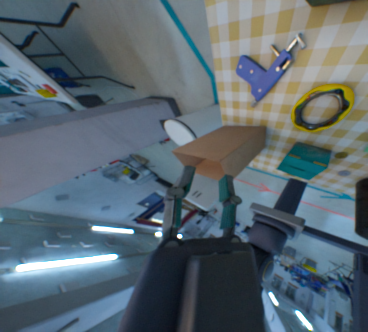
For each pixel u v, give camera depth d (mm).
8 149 698
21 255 2651
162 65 1028
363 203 271
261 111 310
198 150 272
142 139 1246
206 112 911
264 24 191
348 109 215
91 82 1853
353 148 278
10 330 1224
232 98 319
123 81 1459
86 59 1453
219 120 970
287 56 199
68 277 2757
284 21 180
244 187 2364
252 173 1781
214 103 1092
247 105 315
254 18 191
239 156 275
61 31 1269
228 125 404
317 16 164
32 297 2117
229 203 128
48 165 844
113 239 5239
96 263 3552
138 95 1547
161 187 8272
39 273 2518
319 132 285
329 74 202
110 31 1000
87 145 948
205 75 922
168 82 1146
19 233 3111
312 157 280
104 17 928
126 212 7080
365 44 164
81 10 971
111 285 2349
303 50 194
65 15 927
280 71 219
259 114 320
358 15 150
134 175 4674
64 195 4519
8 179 748
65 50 1505
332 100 227
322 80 212
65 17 930
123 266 4041
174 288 53
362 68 181
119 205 6513
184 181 112
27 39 1583
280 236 297
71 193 4692
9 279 2174
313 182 434
